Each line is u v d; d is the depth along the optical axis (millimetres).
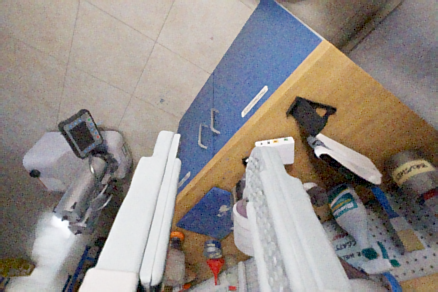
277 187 89
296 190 88
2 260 3941
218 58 1390
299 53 563
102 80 1518
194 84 1517
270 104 569
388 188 774
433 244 637
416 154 635
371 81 509
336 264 65
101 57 1410
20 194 2502
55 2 1211
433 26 909
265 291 77
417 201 626
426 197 583
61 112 1712
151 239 62
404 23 1033
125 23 1271
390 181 748
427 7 967
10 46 1380
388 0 1157
